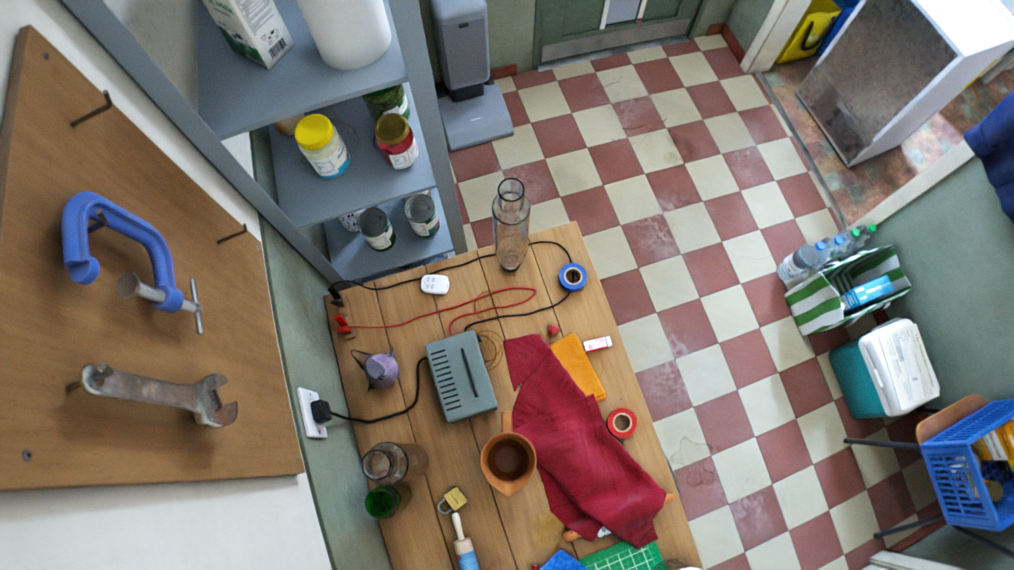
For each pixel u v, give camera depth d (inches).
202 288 22.21
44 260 12.28
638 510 38.27
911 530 70.19
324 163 36.99
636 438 42.17
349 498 35.16
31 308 11.37
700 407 76.90
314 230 49.49
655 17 92.50
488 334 44.79
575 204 87.19
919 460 73.79
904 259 71.58
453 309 45.44
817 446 74.86
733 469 73.90
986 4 62.75
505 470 41.11
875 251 74.32
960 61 60.00
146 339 16.63
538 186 88.14
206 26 29.07
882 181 90.32
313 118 35.56
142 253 17.79
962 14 61.61
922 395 64.51
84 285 13.87
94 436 12.46
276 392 27.41
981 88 99.82
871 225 73.47
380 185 39.48
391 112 38.29
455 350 42.01
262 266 31.01
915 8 62.86
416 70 27.11
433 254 52.06
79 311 13.34
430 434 42.07
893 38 68.75
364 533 35.50
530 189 87.94
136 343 15.94
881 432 75.40
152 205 19.35
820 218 87.37
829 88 87.62
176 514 15.82
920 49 65.10
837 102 85.93
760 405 76.97
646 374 78.42
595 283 46.36
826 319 72.75
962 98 98.44
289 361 32.56
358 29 25.18
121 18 20.16
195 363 19.69
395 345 44.36
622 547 39.26
